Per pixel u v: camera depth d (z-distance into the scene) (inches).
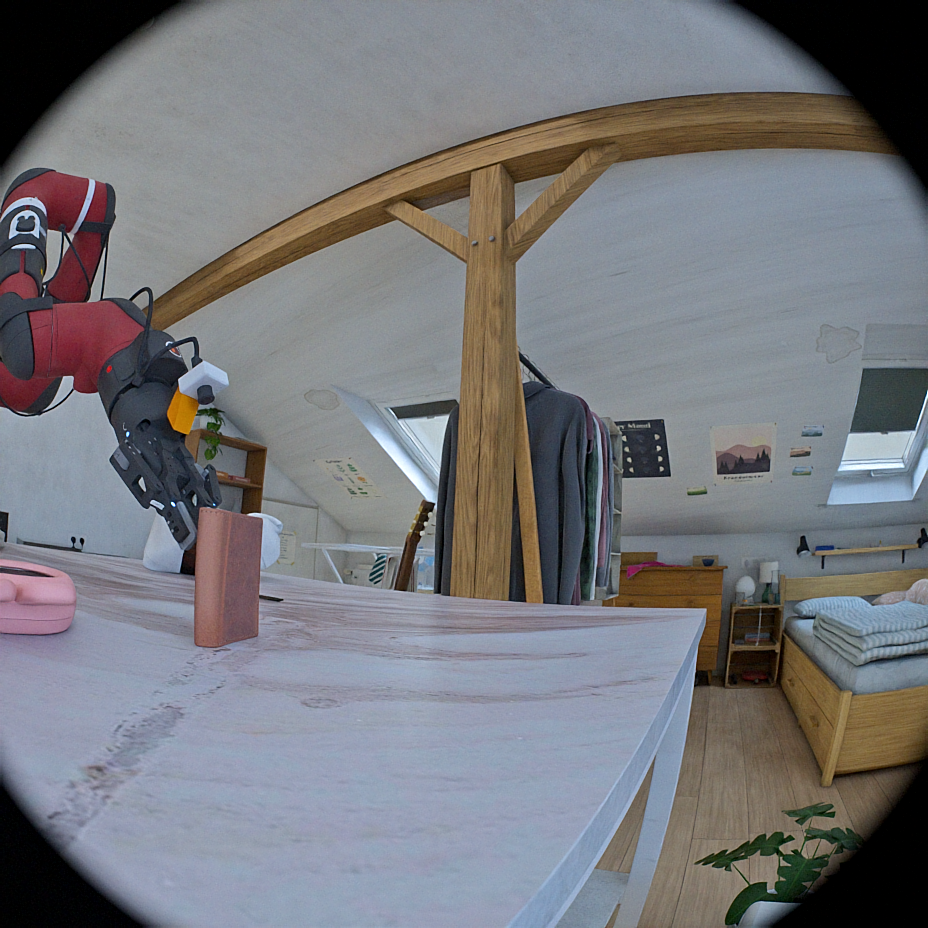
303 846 3.80
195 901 2.38
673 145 49.14
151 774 4.47
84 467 104.53
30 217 15.23
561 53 42.62
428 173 63.80
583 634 20.56
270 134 57.58
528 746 7.40
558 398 57.90
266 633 16.16
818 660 70.15
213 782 4.79
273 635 15.97
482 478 51.58
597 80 46.36
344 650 14.92
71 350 15.43
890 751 39.92
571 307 84.73
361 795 5.26
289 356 116.26
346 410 129.86
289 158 63.80
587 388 100.88
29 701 5.02
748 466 105.04
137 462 13.68
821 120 35.25
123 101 42.23
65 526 98.30
